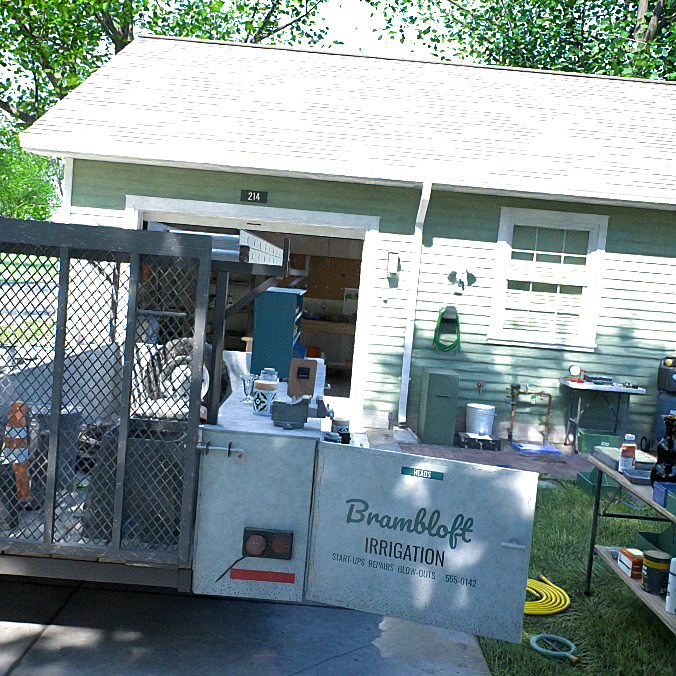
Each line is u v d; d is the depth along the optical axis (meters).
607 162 8.930
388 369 8.908
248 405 3.766
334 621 3.850
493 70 12.326
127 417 3.107
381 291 8.845
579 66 23.007
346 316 13.238
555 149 9.174
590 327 8.875
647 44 19.902
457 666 3.501
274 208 8.736
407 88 10.990
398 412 8.893
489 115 10.143
